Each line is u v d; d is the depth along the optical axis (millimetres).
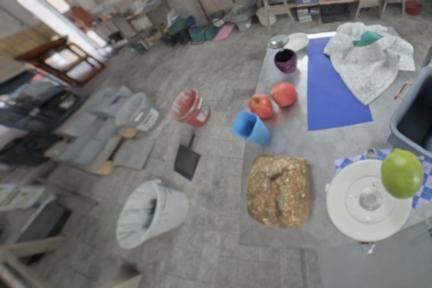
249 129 296
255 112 316
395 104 414
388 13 2188
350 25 682
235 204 427
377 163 177
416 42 1651
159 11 1468
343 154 305
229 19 1554
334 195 140
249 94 1054
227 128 796
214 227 289
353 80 476
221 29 1786
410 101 298
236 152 681
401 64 531
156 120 601
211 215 331
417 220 171
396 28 1867
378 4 1919
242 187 206
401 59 548
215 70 1212
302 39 625
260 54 1436
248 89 1091
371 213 120
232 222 344
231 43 1571
